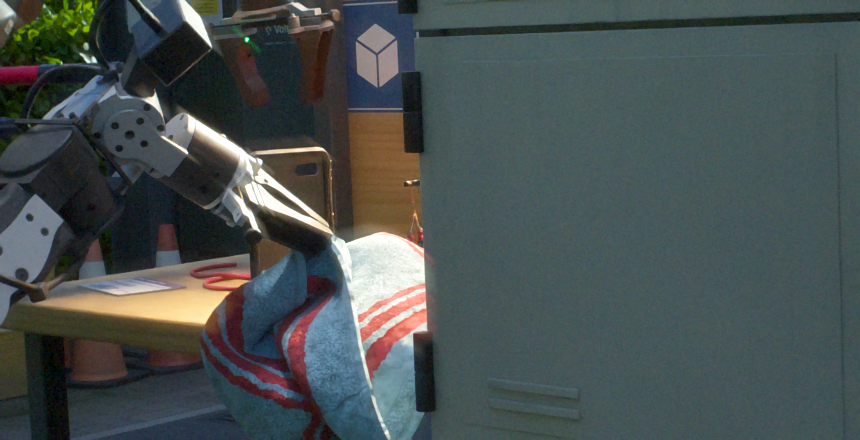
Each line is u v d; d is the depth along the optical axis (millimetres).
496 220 1282
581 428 1249
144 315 1730
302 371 1455
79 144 1388
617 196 1209
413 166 2154
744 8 1130
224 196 1474
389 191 2184
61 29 7610
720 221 1156
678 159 1173
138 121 1430
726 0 1138
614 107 1203
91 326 1778
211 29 2043
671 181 1179
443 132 1309
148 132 1436
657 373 1201
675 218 1179
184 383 6315
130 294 1870
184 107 7171
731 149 1146
